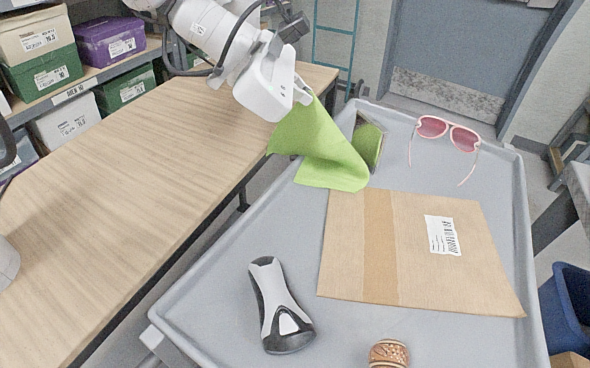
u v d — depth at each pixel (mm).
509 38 1783
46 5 943
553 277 572
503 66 1897
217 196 458
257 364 298
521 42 1751
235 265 405
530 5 1594
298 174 542
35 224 410
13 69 845
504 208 455
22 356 264
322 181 528
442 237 415
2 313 298
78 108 1099
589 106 1483
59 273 345
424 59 2258
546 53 1556
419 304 337
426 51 2213
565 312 493
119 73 1182
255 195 1673
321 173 547
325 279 378
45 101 953
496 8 1741
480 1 1779
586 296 570
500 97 2016
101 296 324
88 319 299
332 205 481
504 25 1763
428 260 387
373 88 2469
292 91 422
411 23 2167
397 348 254
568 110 1631
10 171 941
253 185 1736
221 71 380
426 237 418
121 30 1135
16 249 371
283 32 396
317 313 345
